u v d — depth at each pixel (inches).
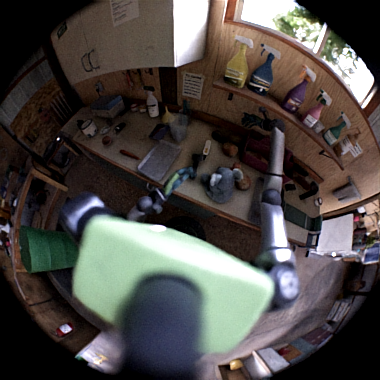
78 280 2.97
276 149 15.29
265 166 24.60
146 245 4.28
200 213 40.16
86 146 28.62
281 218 11.49
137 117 33.19
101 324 22.45
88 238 4.02
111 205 54.85
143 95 31.49
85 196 7.17
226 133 31.70
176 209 56.41
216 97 24.88
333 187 24.20
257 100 15.45
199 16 5.07
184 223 52.44
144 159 26.53
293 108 14.07
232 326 2.68
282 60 9.20
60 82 24.13
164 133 29.93
